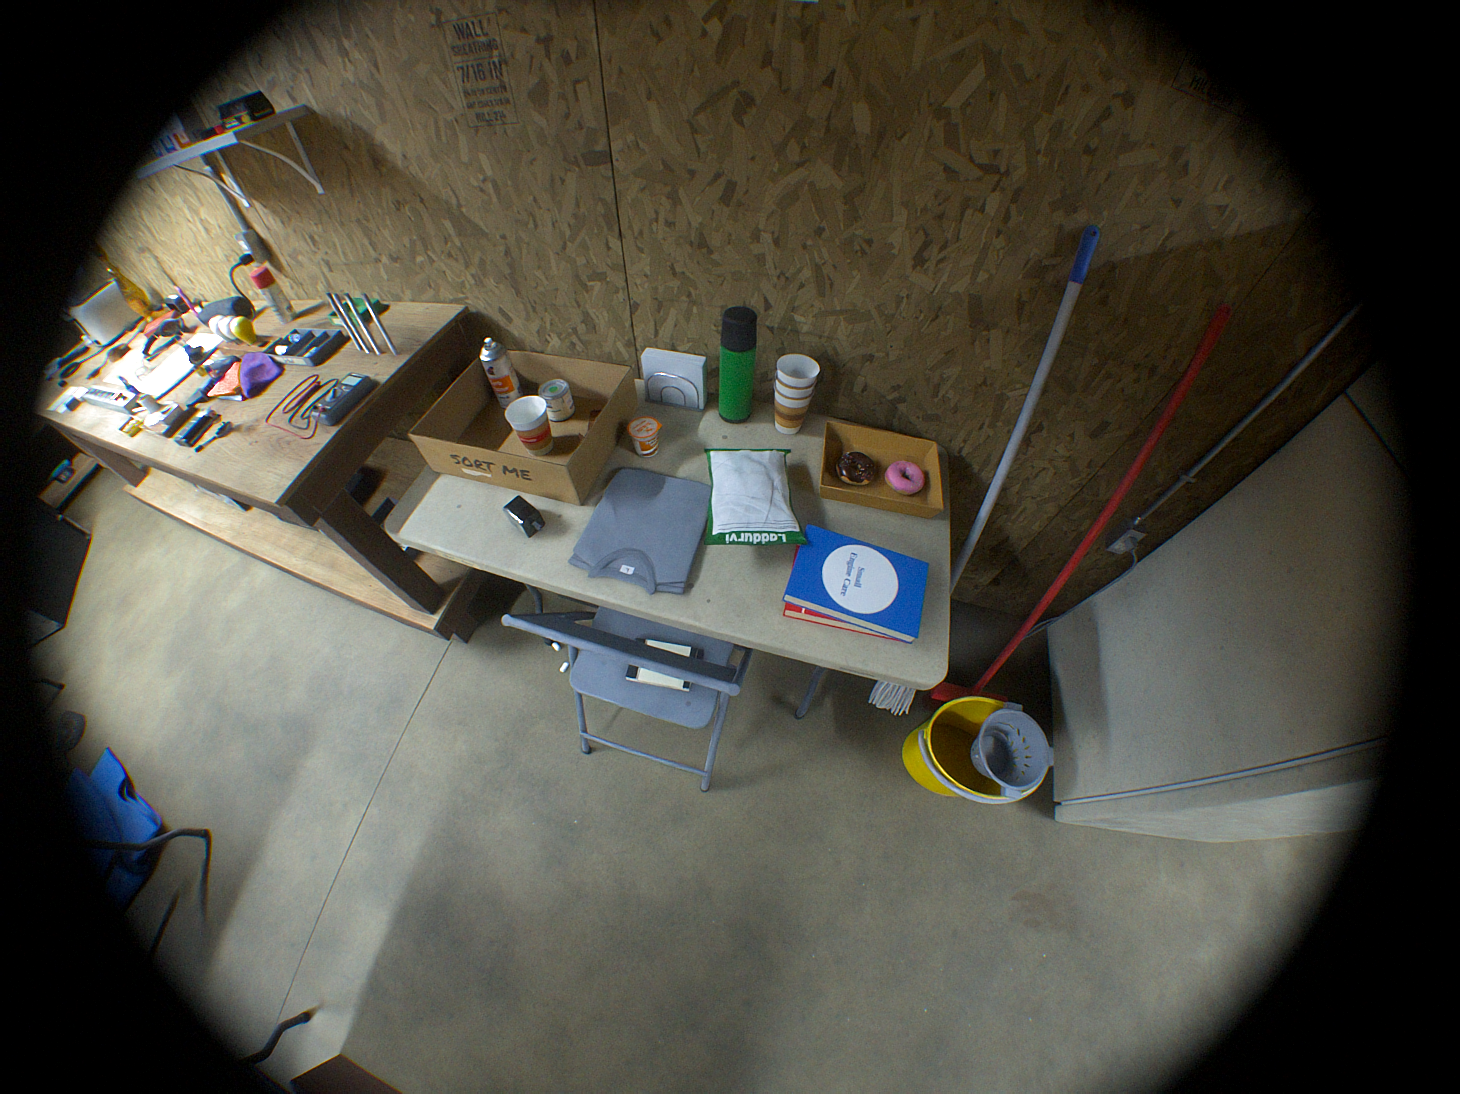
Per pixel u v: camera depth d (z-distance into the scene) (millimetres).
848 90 550
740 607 800
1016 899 1098
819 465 984
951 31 445
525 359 1026
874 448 1012
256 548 1404
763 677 1478
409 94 652
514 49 575
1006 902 1097
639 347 1092
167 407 816
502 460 848
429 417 903
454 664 1464
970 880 1138
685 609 796
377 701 1377
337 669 1427
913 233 707
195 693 1323
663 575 818
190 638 1441
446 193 831
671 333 1034
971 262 714
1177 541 985
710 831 1225
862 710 1421
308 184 839
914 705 1429
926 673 739
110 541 1688
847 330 908
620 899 1117
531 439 924
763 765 1328
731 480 861
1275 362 608
